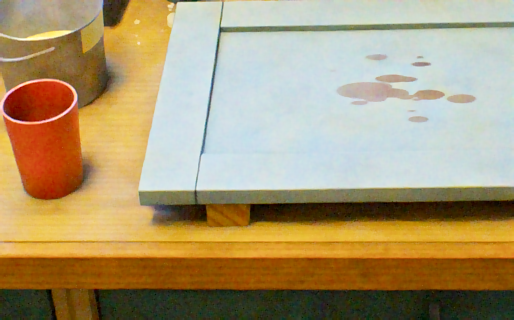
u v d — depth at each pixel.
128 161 1.315
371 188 1.191
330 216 1.231
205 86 1.338
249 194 1.198
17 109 1.268
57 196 1.266
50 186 1.256
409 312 1.282
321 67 1.374
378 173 1.207
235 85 1.352
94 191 1.276
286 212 1.239
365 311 1.284
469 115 1.292
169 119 1.292
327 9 1.459
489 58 1.377
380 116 1.296
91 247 1.206
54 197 1.265
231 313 1.293
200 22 1.445
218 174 1.215
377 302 1.277
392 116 1.296
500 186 1.186
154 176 1.215
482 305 1.273
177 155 1.241
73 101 1.260
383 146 1.255
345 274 1.197
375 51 1.397
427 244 1.193
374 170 1.211
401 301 1.275
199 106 1.309
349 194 1.195
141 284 1.214
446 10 1.448
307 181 1.201
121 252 1.199
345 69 1.370
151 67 1.459
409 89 1.334
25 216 1.248
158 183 1.206
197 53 1.392
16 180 1.295
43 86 1.272
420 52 1.392
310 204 1.247
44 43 1.329
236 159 1.233
